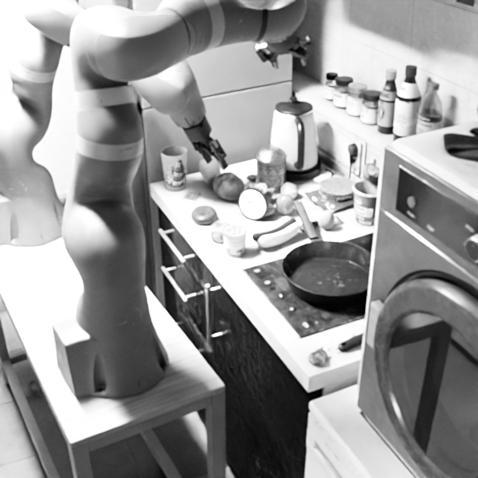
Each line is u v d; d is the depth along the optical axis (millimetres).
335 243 1784
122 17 1278
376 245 1157
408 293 1047
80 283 2004
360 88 2105
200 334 2167
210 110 2292
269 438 1786
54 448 2438
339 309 1612
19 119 2046
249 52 2246
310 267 1763
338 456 1318
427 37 1858
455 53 1768
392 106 1976
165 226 2275
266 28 1444
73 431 1508
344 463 1299
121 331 1542
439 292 978
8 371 2614
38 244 2199
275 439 1746
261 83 2309
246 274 1770
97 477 2310
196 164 2363
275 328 1582
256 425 1859
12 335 3020
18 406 2636
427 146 1025
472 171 945
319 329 1556
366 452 1269
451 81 1807
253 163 2332
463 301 939
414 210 1034
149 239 2444
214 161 2232
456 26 1740
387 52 2044
